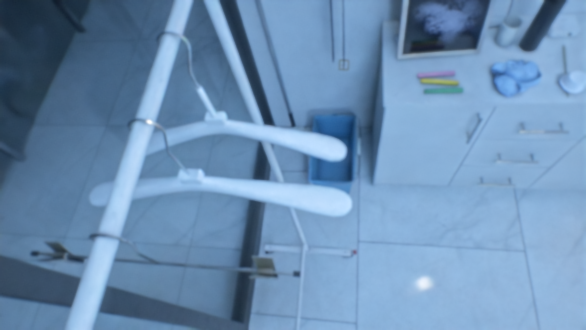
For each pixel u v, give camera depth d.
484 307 1.699
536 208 1.861
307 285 1.857
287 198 0.495
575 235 1.779
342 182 1.845
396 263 1.842
